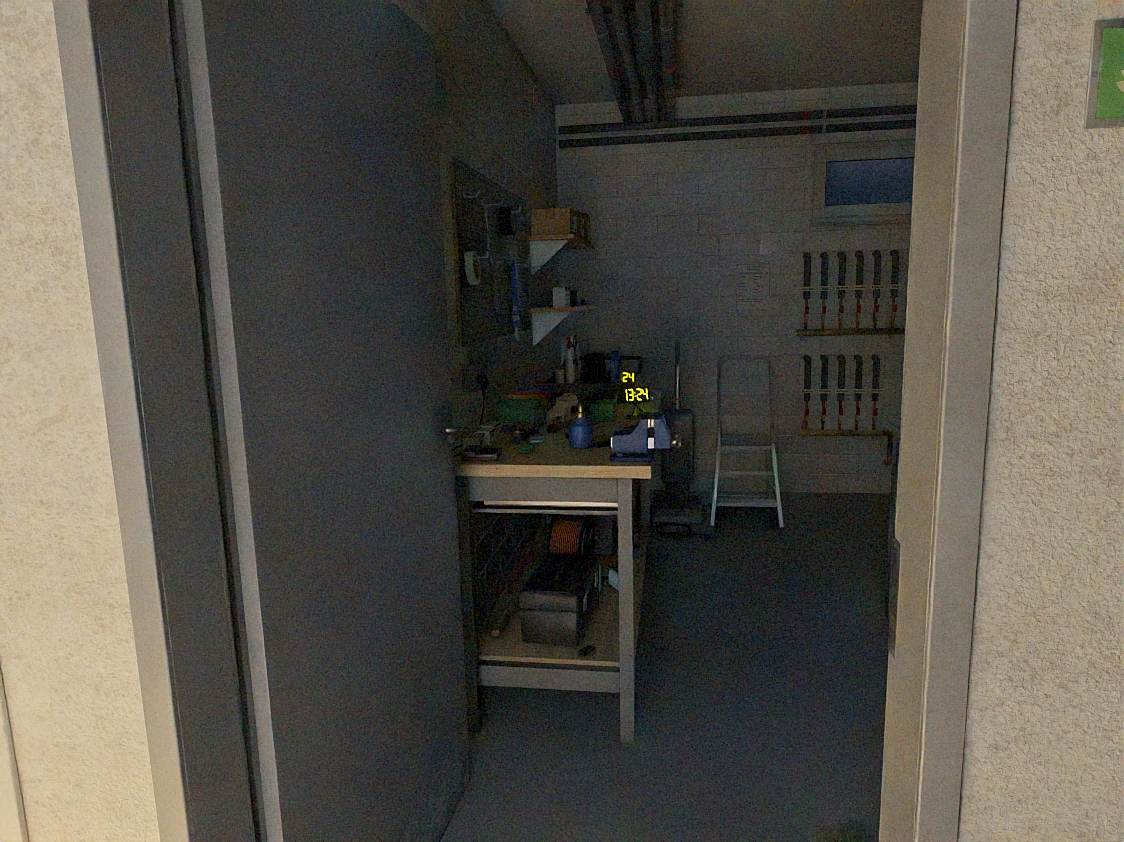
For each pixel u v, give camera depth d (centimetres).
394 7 161.1
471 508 233.1
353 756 145.1
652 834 195.1
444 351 193.3
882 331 448.5
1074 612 79.4
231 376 108.6
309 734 128.9
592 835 195.3
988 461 78.2
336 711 138.3
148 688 97.7
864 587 351.6
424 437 180.2
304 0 125.4
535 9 307.0
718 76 410.1
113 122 87.2
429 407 183.2
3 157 89.3
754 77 413.9
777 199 452.9
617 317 479.7
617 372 403.8
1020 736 82.6
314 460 129.8
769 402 474.1
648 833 195.5
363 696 149.1
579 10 309.4
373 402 152.5
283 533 120.5
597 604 276.5
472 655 238.1
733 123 444.0
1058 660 80.5
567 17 316.8
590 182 467.9
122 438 92.0
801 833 194.0
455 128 253.6
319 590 131.8
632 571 225.3
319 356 131.2
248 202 110.6
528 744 235.5
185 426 100.1
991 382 76.8
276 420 118.2
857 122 439.1
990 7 70.2
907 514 88.5
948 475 77.9
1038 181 73.1
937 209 78.5
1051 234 73.7
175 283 98.1
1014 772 83.3
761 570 376.0
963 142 72.4
